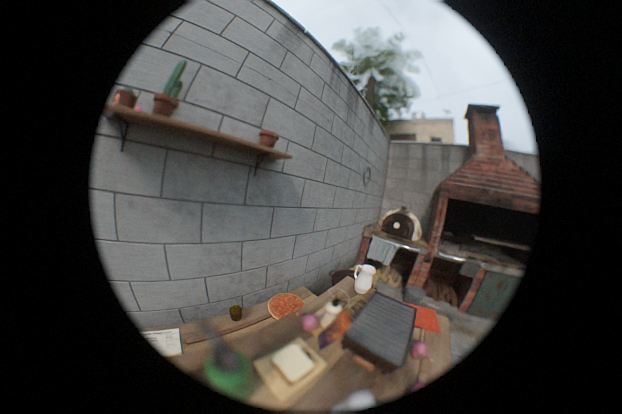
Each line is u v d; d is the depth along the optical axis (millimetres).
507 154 983
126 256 235
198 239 512
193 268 484
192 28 257
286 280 984
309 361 233
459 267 1371
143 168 306
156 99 243
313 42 804
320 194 1142
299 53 744
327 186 1197
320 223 1201
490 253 904
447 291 1167
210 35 336
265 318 607
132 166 268
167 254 392
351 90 1297
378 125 2005
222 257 607
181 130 354
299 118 867
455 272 1395
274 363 207
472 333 467
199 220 515
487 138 1063
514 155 879
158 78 259
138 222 297
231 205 634
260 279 800
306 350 293
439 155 1914
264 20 485
